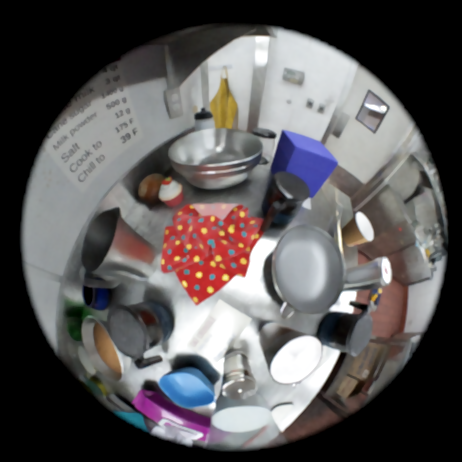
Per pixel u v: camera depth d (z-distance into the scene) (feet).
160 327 0.466
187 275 0.757
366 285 0.424
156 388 0.334
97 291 0.474
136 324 0.340
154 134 0.854
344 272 0.626
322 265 0.800
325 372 0.418
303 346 0.300
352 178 3.641
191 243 0.748
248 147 1.077
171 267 0.713
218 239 0.765
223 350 0.566
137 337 0.312
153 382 0.361
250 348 0.579
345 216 1.065
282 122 3.186
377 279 0.348
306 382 0.402
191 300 0.700
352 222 0.782
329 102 1.617
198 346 0.567
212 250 0.769
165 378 0.370
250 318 0.667
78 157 0.275
